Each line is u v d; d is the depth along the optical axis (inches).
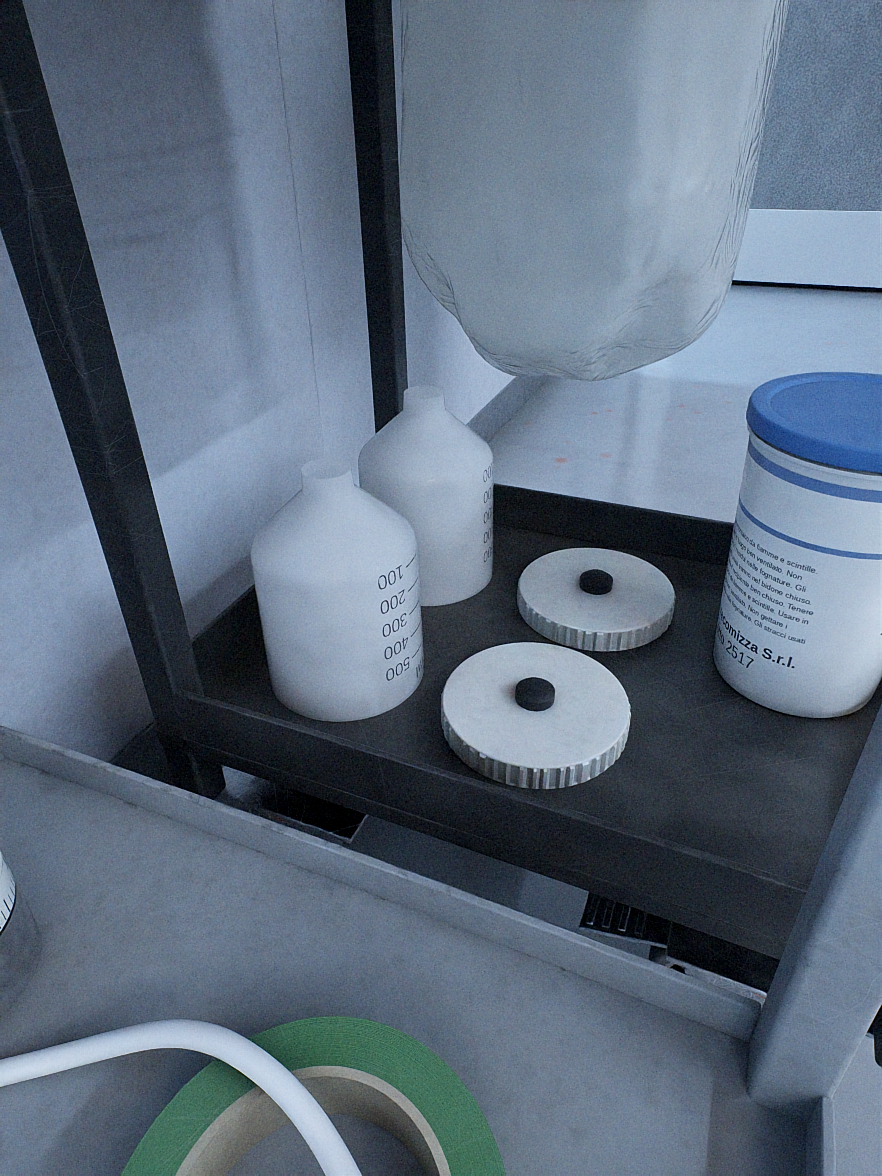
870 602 15.11
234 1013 11.17
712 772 15.82
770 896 12.33
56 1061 10.37
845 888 7.69
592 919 17.16
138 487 13.94
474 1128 9.06
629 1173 9.53
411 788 14.59
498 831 14.22
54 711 19.56
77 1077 10.54
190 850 13.49
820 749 16.32
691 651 19.11
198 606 23.97
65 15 16.16
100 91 17.21
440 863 21.52
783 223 73.18
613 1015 11.05
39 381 17.20
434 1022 11.00
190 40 19.25
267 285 23.86
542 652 18.15
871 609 15.21
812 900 8.50
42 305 11.92
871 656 16.06
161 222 19.49
